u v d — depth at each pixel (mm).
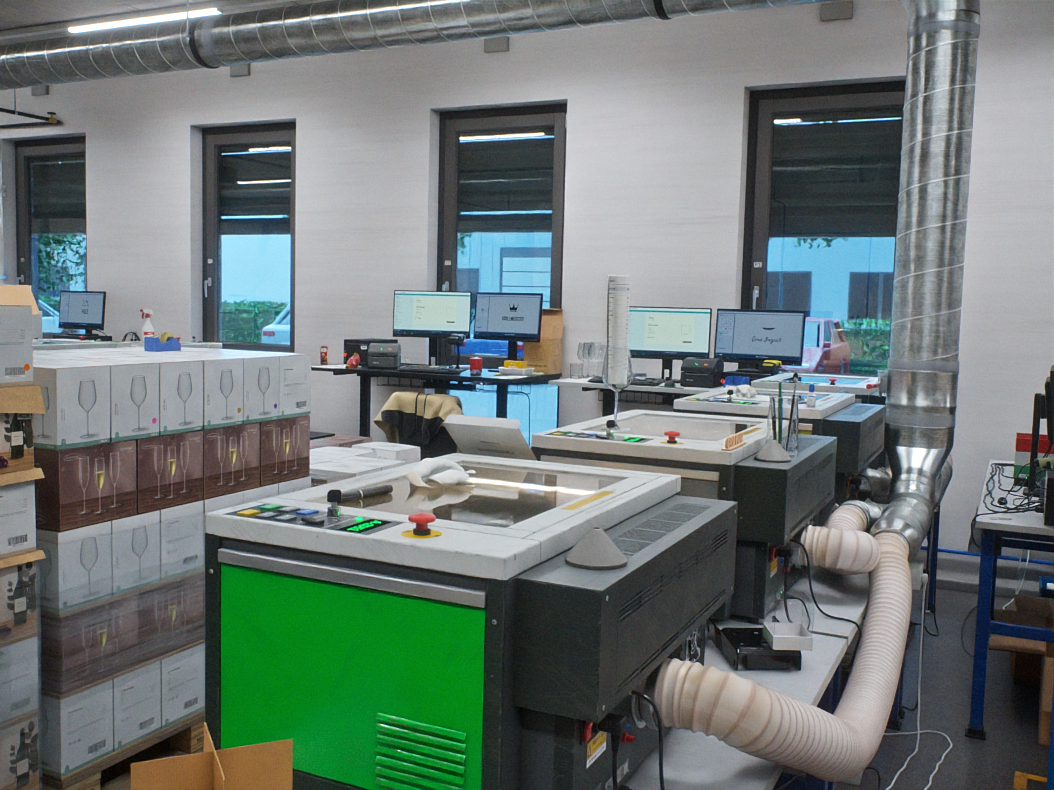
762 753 1600
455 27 4213
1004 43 5655
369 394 7170
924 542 6007
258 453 3770
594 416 6876
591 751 1463
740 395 3886
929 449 3469
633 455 2518
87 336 8425
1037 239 5646
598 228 6776
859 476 3747
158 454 3326
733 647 2177
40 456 3018
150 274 8557
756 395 3993
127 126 8563
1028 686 4444
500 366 7296
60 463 2988
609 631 1371
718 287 6448
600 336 6820
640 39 6566
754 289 6455
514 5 4058
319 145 7718
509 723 1399
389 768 1464
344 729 1495
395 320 7067
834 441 2984
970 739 3875
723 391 4139
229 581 1574
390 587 1435
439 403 6464
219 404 3566
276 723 1551
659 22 6504
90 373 3064
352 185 7611
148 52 4896
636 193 6645
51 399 2971
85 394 3052
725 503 1953
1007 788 3481
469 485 1894
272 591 1537
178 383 3386
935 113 3408
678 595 1651
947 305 3440
